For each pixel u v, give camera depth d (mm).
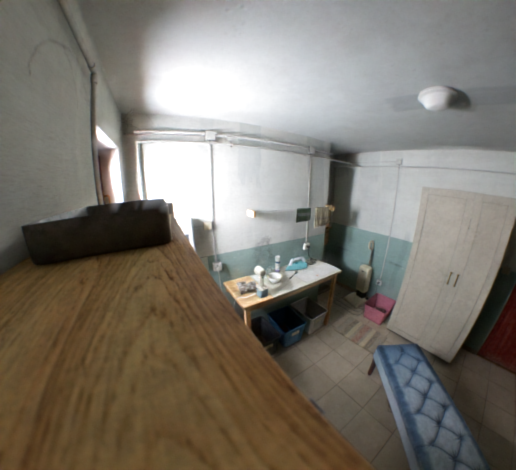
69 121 336
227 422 56
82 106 403
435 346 1638
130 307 119
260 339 2114
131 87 725
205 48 546
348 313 2638
